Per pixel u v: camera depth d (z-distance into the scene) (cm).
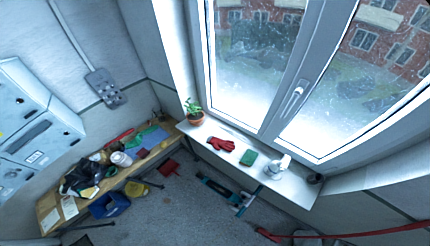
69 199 54.8
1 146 19.1
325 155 44.8
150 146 85.4
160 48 44.7
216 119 81.8
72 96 49.9
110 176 67.4
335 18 14.3
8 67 15.8
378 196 21.5
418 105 11.6
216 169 142.0
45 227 37.3
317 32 18.8
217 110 80.6
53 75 37.3
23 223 38.8
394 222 18.4
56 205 50.1
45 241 54.4
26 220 41.4
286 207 88.3
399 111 16.8
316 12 16.6
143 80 78.0
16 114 21.4
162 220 107.1
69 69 41.6
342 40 18.2
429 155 10.5
